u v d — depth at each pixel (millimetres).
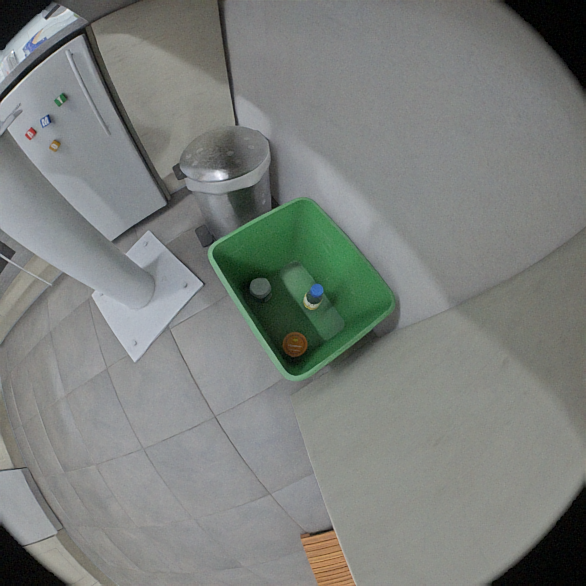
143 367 688
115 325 725
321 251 633
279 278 790
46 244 305
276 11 220
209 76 508
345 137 376
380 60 192
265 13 239
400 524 50
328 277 680
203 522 486
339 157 431
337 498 97
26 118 194
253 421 637
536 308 101
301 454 597
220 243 505
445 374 161
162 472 557
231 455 595
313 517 503
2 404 498
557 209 99
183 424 627
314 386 570
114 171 582
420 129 230
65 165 425
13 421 504
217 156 491
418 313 465
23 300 700
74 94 267
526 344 88
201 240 800
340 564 369
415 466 85
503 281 224
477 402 93
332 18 173
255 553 431
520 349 91
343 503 89
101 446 566
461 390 119
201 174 493
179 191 945
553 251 116
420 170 278
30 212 233
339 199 526
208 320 747
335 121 368
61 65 155
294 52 299
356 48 202
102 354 699
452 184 239
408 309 496
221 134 519
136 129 536
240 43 386
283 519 503
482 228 227
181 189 949
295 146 549
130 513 460
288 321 740
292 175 664
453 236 286
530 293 124
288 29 251
